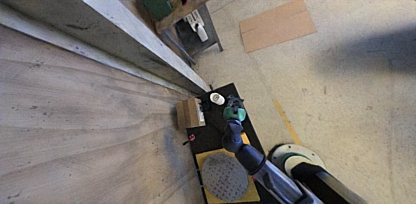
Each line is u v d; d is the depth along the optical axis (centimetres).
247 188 68.8
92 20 46.5
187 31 187.0
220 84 173.1
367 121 109.0
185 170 82.8
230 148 34.5
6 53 33.4
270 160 131.8
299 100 132.2
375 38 117.9
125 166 49.4
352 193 73.0
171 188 66.0
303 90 132.6
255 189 67.2
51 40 42.8
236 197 68.3
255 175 31.1
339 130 115.0
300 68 137.9
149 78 85.3
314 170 105.1
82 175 37.3
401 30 112.0
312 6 145.8
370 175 102.1
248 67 161.9
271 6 166.2
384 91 108.5
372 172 102.0
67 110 40.2
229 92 86.3
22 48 36.5
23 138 30.5
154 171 60.7
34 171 30.1
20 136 30.2
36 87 36.0
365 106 111.4
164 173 65.8
